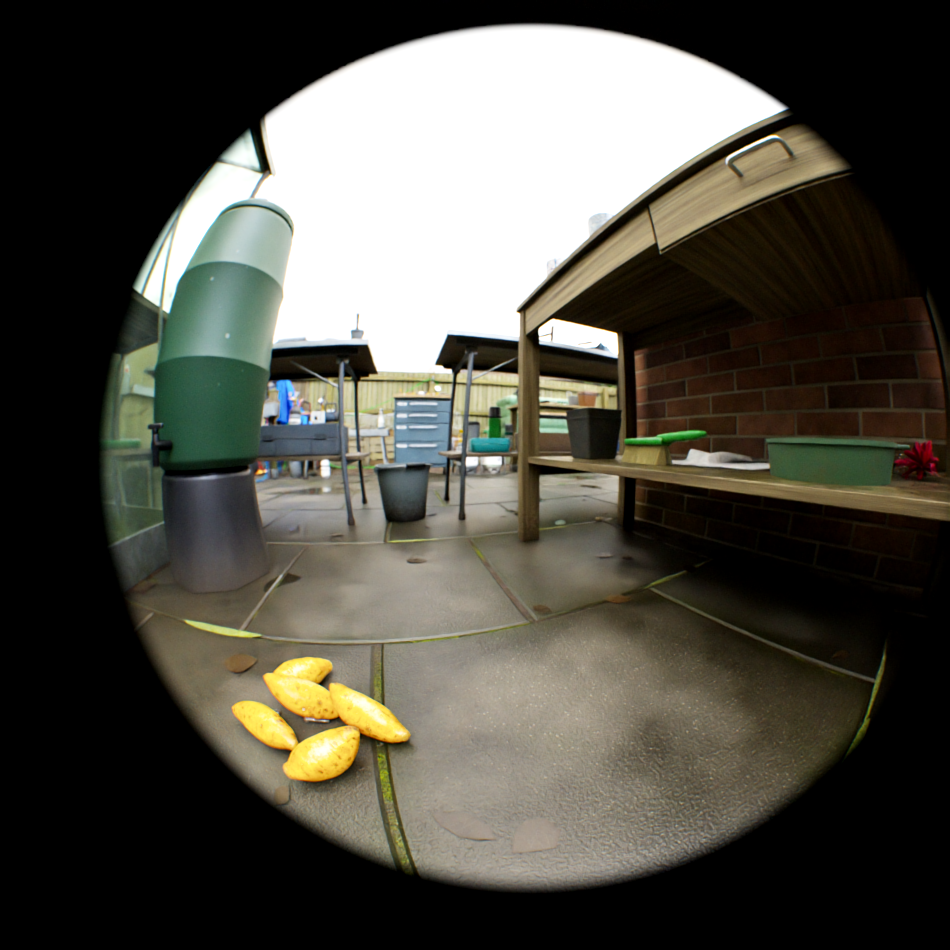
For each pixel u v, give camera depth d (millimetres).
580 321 1125
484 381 5936
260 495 1563
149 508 434
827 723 121
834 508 526
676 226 379
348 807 97
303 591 535
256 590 472
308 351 1025
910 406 280
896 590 268
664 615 526
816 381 570
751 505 807
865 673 149
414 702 297
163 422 296
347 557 791
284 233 483
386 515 1272
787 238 269
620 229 517
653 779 166
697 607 534
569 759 217
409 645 431
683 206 351
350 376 1516
